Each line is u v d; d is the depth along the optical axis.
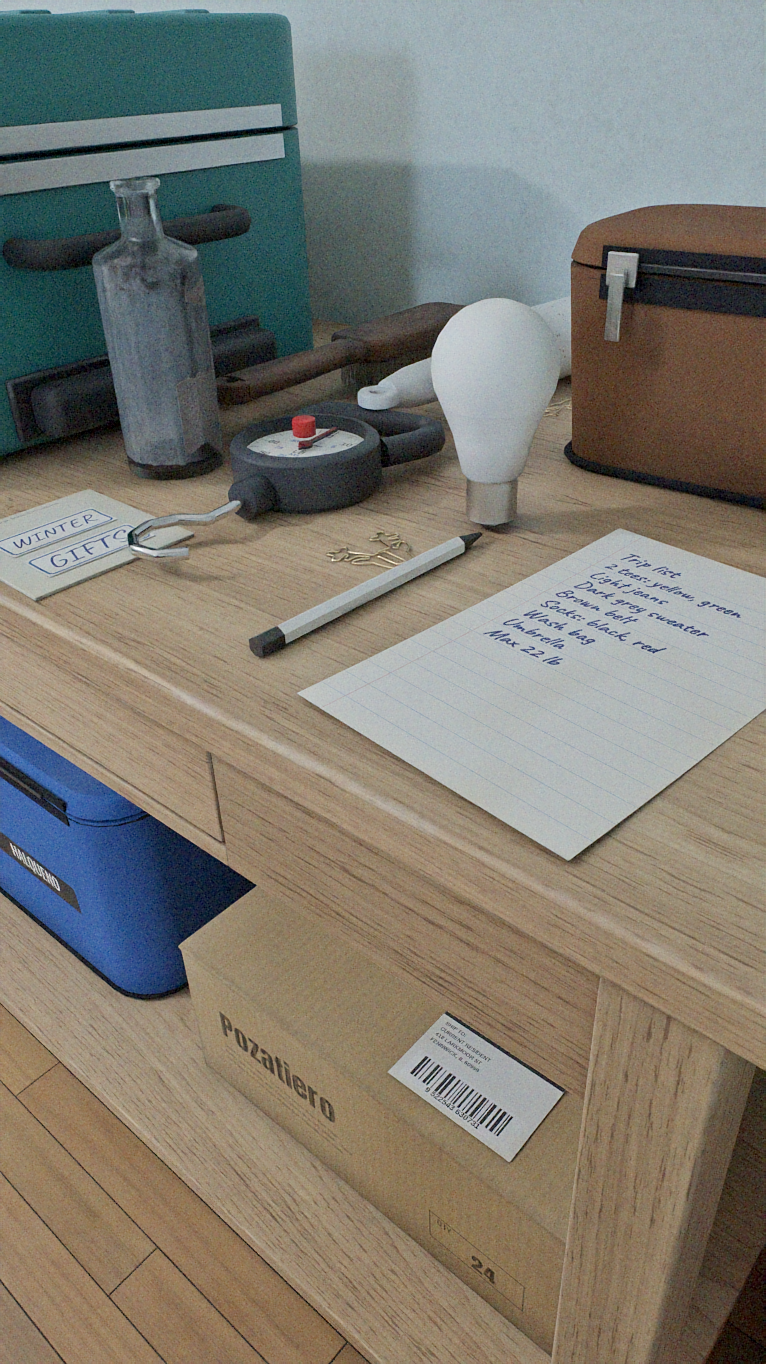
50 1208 0.970
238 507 0.495
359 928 0.426
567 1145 0.616
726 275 0.451
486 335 0.426
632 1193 0.362
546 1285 0.609
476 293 0.787
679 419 0.504
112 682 0.407
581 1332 0.435
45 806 0.815
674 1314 0.412
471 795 0.314
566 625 0.406
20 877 0.966
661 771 0.323
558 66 0.666
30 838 0.886
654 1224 0.361
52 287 0.572
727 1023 0.255
